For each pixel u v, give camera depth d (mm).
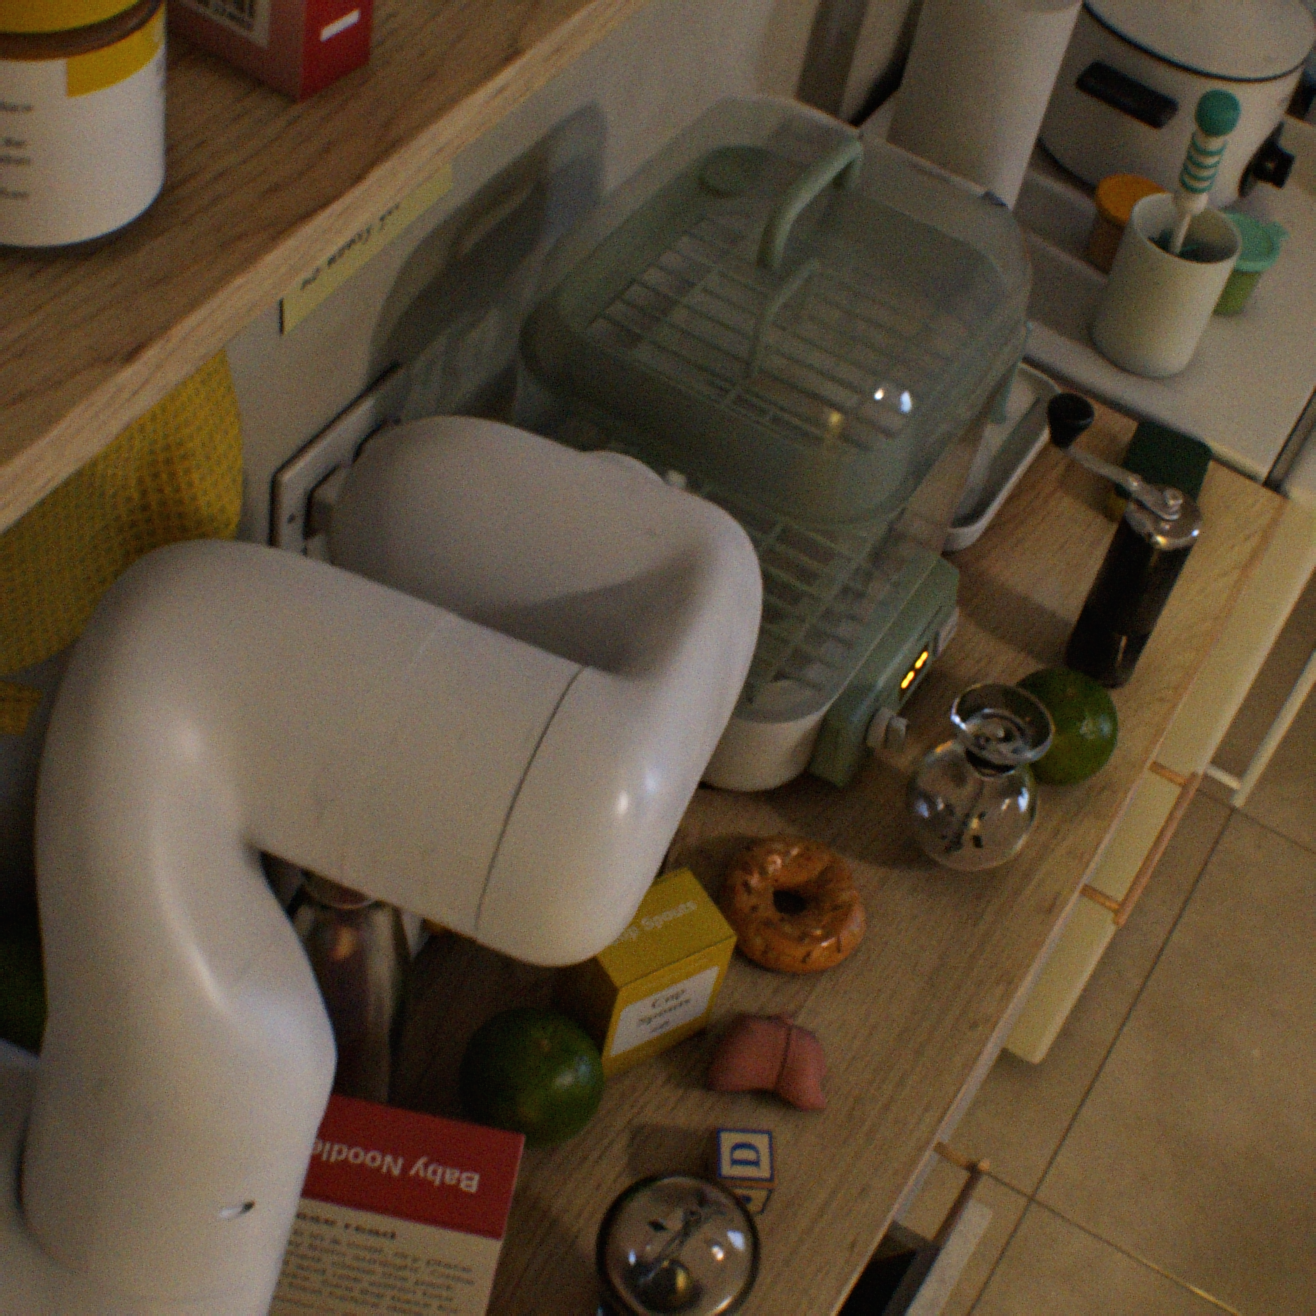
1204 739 1787
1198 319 1599
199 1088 582
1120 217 1668
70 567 886
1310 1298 2097
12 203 589
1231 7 1682
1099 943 2013
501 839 584
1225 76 1657
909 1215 2096
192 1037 577
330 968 978
